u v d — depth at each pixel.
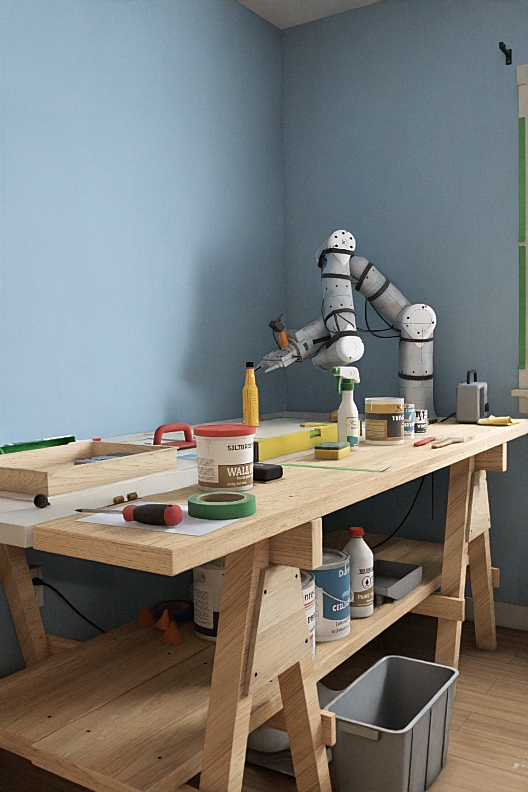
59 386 2.246
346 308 2.685
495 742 2.018
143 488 1.494
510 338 2.789
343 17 3.079
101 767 1.318
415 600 2.229
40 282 2.179
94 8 2.332
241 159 3.011
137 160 2.509
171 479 1.594
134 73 2.488
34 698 1.587
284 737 1.953
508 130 2.748
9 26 2.068
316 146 3.182
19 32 2.097
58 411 2.244
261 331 3.155
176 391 2.700
